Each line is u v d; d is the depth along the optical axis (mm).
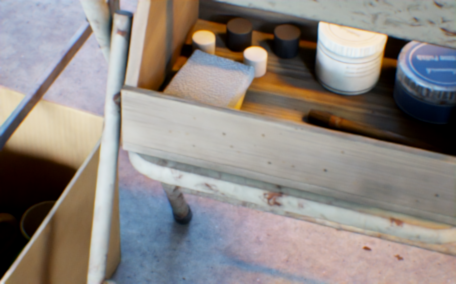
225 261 1655
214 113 1089
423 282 1640
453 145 1161
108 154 1162
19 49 1980
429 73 1164
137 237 1682
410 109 1180
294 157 1097
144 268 1640
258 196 1126
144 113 1114
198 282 1625
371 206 1110
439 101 1159
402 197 1091
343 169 1089
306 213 1123
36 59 1963
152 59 1142
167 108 1101
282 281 1632
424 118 1176
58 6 2071
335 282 1634
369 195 1101
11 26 2025
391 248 1684
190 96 1145
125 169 1781
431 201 1084
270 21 1268
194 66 1178
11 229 1674
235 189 1129
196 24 1288
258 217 1719
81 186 1416
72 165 1553
